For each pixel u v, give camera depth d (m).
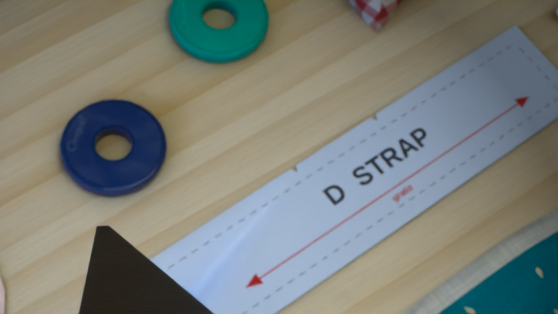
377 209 0.628
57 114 0.641
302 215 0.625
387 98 0.655
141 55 0.657
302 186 0.631
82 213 0.621
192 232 0.618
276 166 0.636
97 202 0.623
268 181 0.633
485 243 0.626
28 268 0.608
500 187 0.639
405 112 0.651
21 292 0.603
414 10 0.678
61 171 0.629
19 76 0.649
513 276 0.620
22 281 0.605
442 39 0.672
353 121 0.649
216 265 0.612
